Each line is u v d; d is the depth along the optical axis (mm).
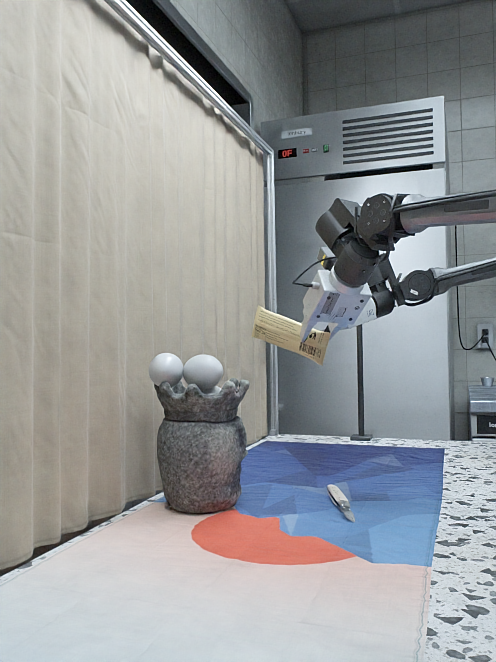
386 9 2998
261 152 1980
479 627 640
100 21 1089
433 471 1384
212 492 1055
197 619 667
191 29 1850
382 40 3077
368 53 3101
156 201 1276
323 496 1180
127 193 1166
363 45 3110
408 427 2213
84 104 1029
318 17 3062
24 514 862
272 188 1968
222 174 1631
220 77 2129
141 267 1205
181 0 1816
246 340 1798
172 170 1352
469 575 780
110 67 1113
